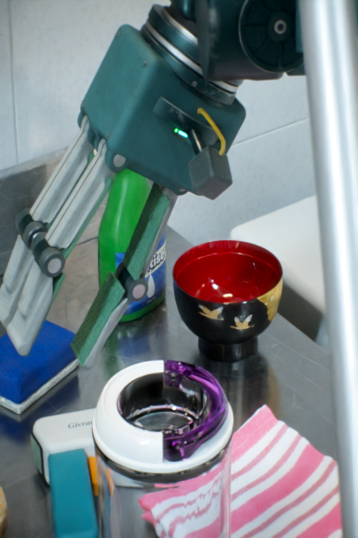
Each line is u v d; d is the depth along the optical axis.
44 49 1.538
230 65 0.973
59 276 1.109
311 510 1.219
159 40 1.074
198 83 1.070
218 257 1.477
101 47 1.581
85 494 1.205
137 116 1.068
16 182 1.551
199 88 1.072
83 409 1.370
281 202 1.826
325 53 0.351
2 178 1.538
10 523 1.233
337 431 0.343
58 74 1.560
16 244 1.135
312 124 0.353
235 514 1.219
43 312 1.112
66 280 1.566
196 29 1.038
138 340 1.466
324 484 1.242
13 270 1.134
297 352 1.441
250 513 1.219
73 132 1.598
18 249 1.131
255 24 0.951
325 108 0.350
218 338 1.397
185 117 1.075
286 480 1.254
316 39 0.352
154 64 1.057
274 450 1.277
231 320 1.381
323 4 0.352
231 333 1.390
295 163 1.818
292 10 0.948
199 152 1.067
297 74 0.997
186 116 1.074
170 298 1.531
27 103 1.548
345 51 0.351
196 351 1.447
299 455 1.267
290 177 1.821
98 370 1.423
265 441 1.285
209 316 1.383
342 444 0.341
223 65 0.972
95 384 1.404
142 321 1.495
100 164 1.085
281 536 1.193
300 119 1.798
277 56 0.962
